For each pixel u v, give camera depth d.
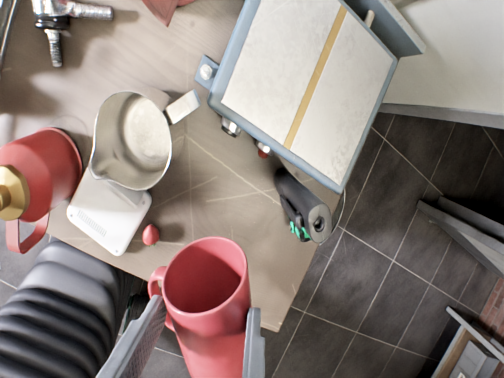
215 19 0.318
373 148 1.410
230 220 0.385
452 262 1.831
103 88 0.303
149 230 0.334
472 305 2.061
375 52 0.296
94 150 0.223
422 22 0.346
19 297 0.487
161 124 0.330
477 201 1.756
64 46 0.280
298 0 0.262
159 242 0.365
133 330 0.175
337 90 0.295
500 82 0.333
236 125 0.306
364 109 0.310
